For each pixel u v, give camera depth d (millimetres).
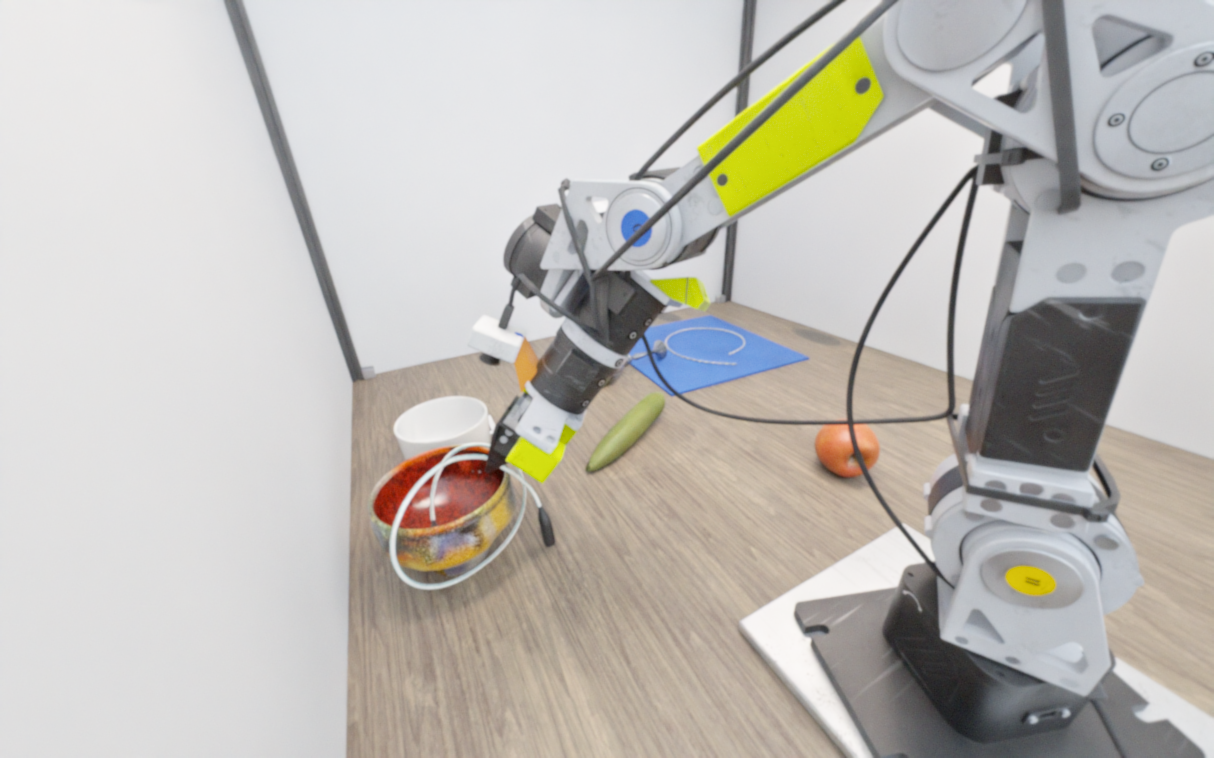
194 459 195
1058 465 196
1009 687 230
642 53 822
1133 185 148
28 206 138
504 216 817
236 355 276
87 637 118
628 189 243
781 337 894
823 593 356
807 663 307
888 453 534
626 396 694
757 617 339
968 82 159
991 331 219
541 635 345
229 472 224
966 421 256
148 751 127
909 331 761
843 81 182
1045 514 201
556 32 744
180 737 141
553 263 292
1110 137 145
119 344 164
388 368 823
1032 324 181
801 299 944
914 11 158
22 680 98
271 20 586
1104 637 207
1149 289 163
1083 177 156
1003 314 199
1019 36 148
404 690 312
